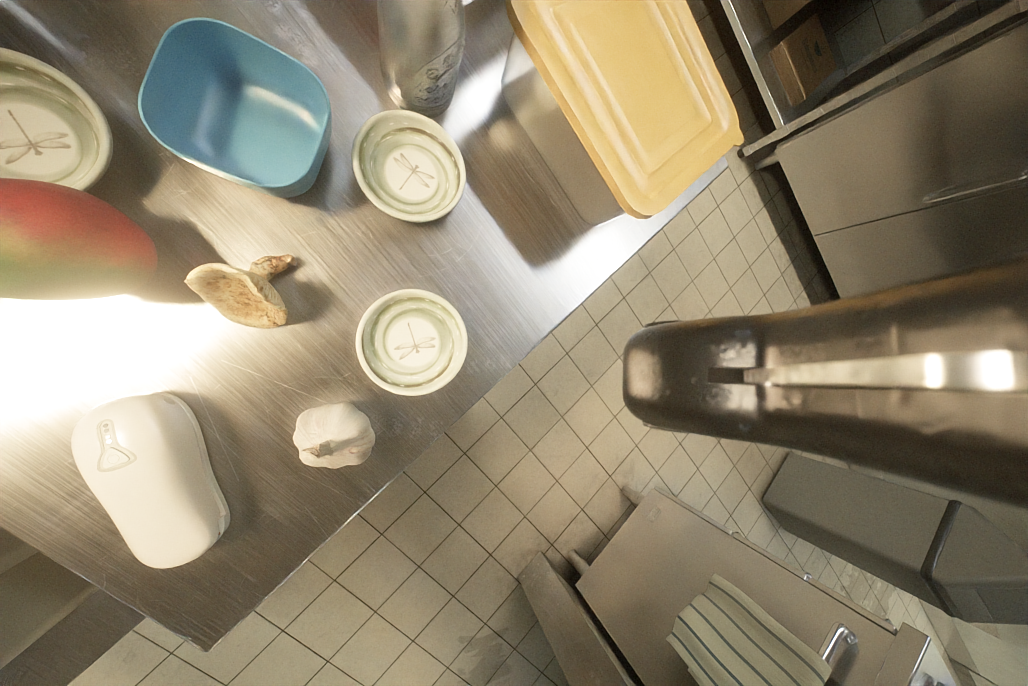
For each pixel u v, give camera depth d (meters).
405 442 0.297
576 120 0.250
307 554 0.272
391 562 1.129
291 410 0.265
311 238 0.267
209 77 0.230
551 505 1.347
